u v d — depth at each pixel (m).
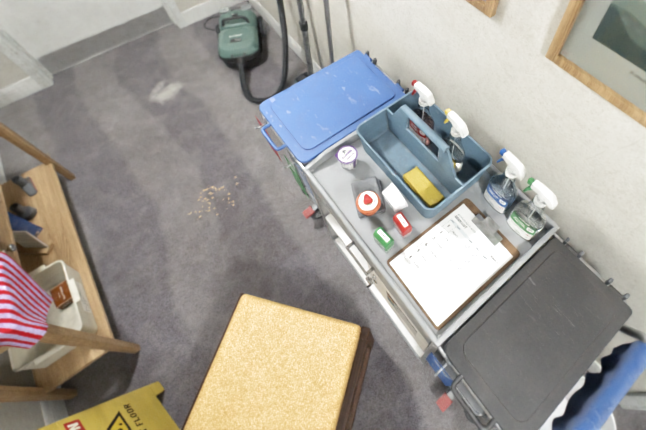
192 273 2.006
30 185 2.031
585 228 1.254
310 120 1.421
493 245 1.199
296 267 2.025
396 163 1.362
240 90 2.702
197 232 2.129
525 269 1.128
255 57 2.733
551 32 0.950
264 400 1.331
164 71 2.800
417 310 1.098
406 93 1.532
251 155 2.406
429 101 1.205
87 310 1.684
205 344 1.824
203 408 1.321
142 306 1.916
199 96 2.670
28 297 1.286
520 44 1.054
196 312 1.902
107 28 2.804
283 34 2.485
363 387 1.731
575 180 1.169
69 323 1.693
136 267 2.022
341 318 1.889
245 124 2.539
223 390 1.348
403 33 1.522
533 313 1.057
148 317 1.888
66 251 1.874
